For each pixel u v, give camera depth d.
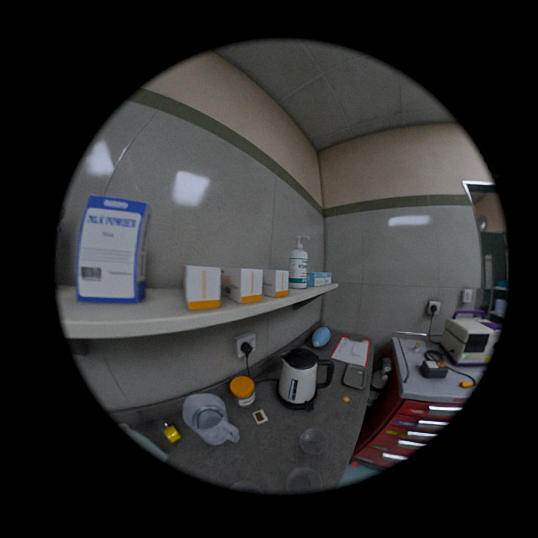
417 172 0.459
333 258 0.981
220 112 0.252
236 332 0.394
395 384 0.280
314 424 0.201
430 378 0.165
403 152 0.492
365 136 0.689
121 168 0.094
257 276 0.225
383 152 0.616
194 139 0.222
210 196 0.312
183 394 0.201
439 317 0.386
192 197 0.269
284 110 0.594
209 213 0.317
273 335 0.548
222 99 0.230
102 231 0.059
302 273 0.409
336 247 0.967
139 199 0.157
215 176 0.312
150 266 0.200
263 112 0.429
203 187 0.289
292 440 0.149
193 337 0.275
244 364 0.408
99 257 0.058
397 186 0.600
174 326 0.100
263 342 0.496
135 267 0.103
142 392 0.109
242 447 0.114
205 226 0.312
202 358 0.284
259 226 0.476
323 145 0.977
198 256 0.302
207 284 0.153
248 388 0.286
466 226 0.251
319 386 0.334
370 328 0.727
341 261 0.934
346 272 0.901
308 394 0.292
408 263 0.585
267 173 0.495
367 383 0.337
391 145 0.546
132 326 0.063
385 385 0.381
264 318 0.503
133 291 0.099
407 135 0.408
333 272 0.976
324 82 0.287
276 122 0.528
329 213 1.012
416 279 0.540
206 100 0.185
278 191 0.560
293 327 0.683
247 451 0.104
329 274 0.613
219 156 0.307
